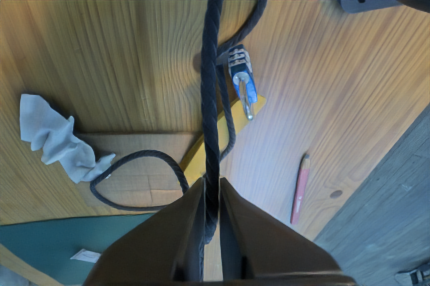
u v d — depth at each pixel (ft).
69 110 0.575
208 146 0.325
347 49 0.592
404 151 5.112
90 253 1.327
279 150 0.959
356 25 0.525
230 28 0.499
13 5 0.281
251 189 1.171
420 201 7.439
